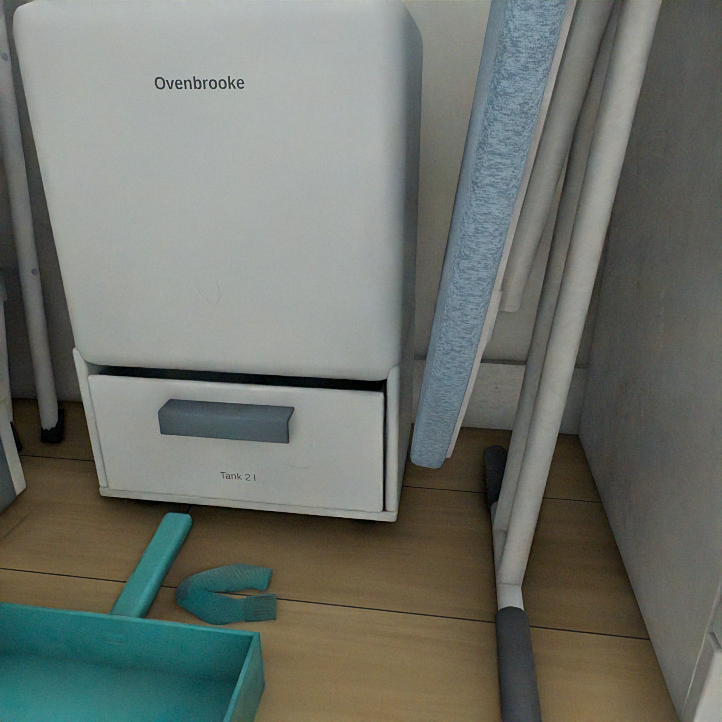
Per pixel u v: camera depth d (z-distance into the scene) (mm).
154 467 610
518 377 798
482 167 303
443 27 668
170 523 556
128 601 485
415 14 667
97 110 480
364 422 555
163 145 483
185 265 520
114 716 439
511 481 574
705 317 431
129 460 611
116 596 552
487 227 321
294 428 568
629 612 532
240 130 470
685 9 504
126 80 468
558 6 257
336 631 514
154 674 471
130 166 494
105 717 438
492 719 441
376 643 503
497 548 577
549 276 498
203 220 502
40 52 469
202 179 489
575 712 445
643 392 557
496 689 463
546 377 456
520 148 294
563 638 507
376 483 579
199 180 490
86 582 568
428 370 413
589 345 783
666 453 492
